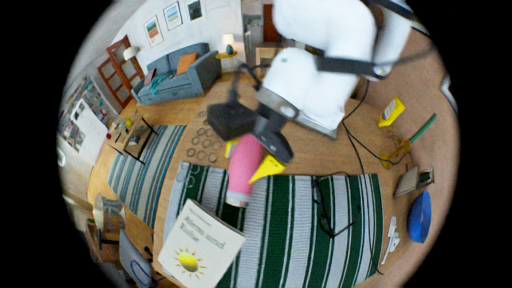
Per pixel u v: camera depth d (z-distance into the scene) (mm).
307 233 201
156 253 142
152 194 876
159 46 1347
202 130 370
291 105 143
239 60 1872
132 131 824
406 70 198
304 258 166
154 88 1427
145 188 900
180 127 1379
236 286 126
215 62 1690
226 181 276
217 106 110
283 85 133
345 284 84
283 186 267
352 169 278
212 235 181
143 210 752
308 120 363
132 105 2101
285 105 142
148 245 536
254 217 230
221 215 231
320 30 63
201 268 132
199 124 386
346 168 282
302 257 168
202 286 101
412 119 249
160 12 655
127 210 691
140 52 1271
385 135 344
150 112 1692
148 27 817
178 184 267
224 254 159
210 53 1485
